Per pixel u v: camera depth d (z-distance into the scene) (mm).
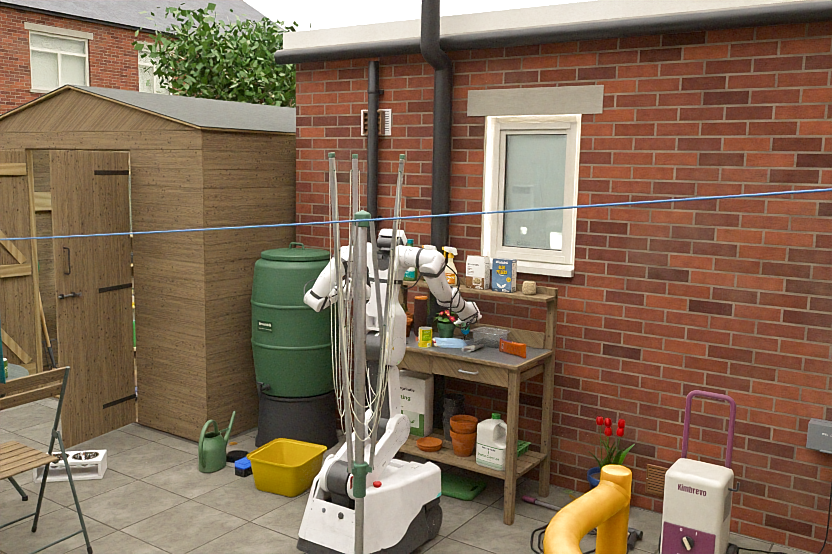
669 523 3573
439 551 3801
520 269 4546
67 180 4854
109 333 5264
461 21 4569
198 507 4230
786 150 3735
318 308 3862
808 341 3769
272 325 4900
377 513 3570
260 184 5342
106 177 5138
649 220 4137
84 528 3698
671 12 3906
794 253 3763
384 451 3742
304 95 5373
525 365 4030
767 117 3767
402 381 4670
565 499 4431
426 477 3787
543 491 4446
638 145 4128
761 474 3955
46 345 7052
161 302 5274
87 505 4230
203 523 4045
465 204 4753
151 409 5459
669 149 4040
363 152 5142
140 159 5239
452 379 4939
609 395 4365
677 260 4077
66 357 4950
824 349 3734
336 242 3150
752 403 3943
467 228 4762
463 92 4679
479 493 4472
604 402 4386
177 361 5245
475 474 4764
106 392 5280
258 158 5305
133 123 5241
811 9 3475
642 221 4158
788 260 3781
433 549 3820
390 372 3785
